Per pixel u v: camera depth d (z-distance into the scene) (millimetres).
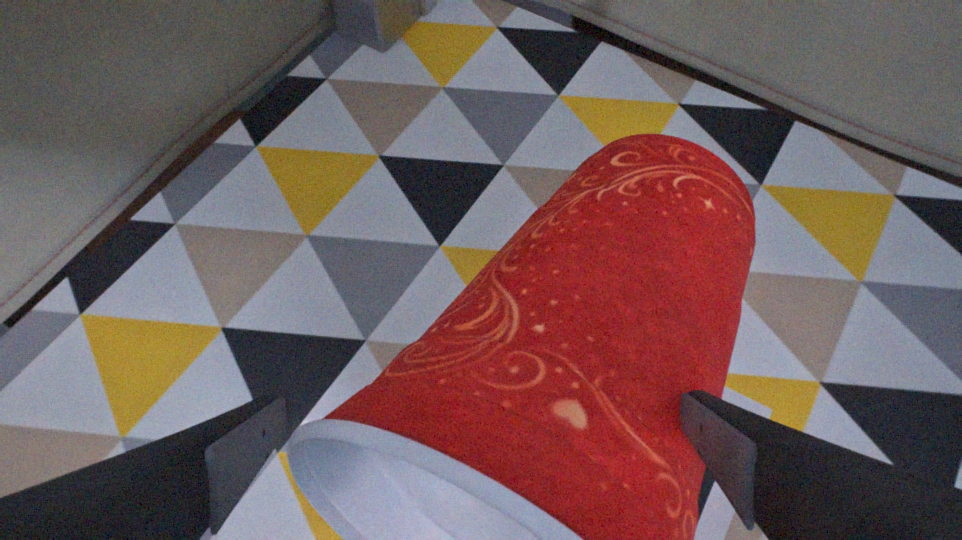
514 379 106
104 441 208
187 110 260
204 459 86
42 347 225
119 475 73
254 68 277
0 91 194
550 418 102
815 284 236
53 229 230
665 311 124
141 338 226
